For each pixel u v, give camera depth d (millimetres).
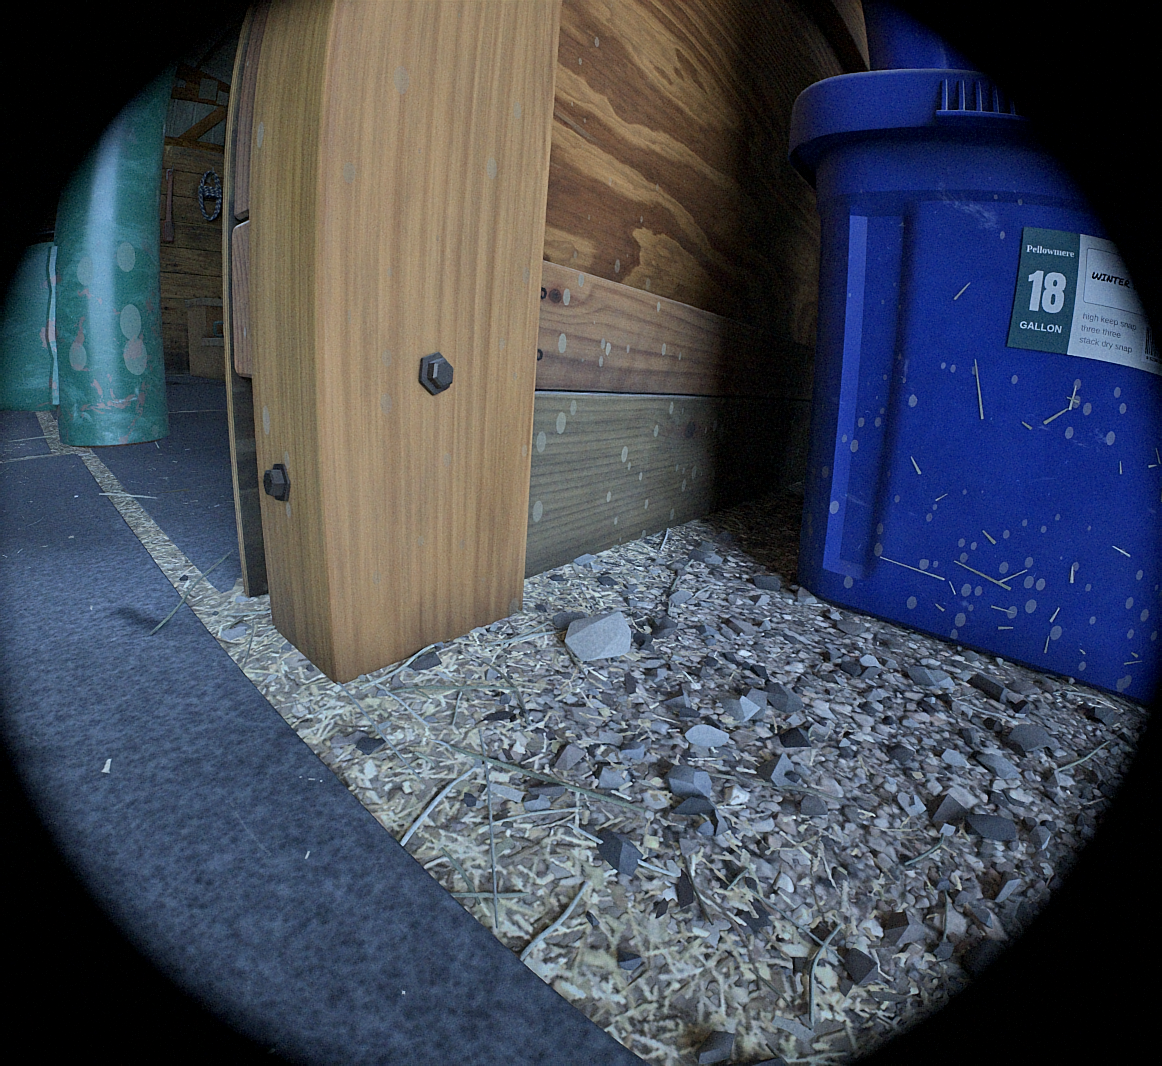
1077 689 316
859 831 206
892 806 220
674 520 607
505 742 245
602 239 460
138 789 185
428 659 294
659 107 474
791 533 639
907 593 382
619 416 471
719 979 147
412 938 149
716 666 329
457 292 268
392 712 254
